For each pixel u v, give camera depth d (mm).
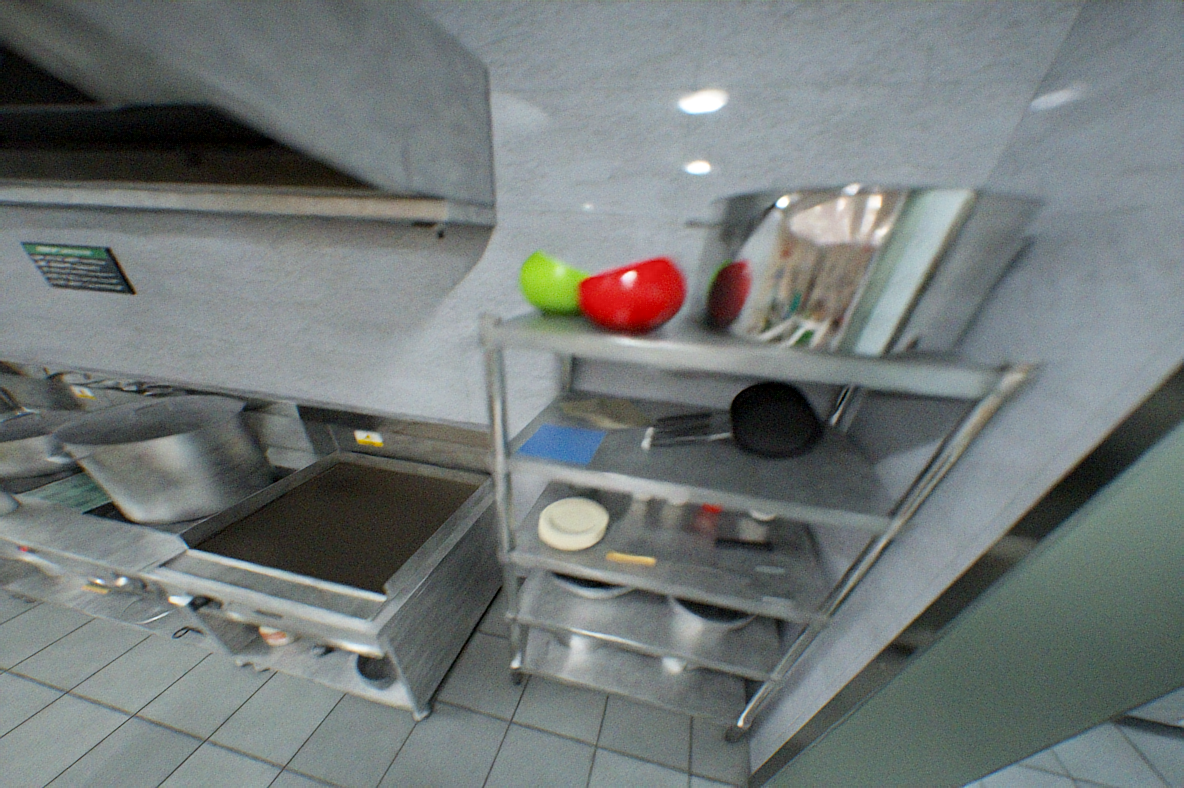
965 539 641
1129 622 542
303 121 528
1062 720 686
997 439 624
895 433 905
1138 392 449
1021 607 569
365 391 1507
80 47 518
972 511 640
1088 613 549
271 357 1520
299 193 886
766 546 1066
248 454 1356
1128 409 455
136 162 824
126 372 1778
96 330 1664
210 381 1680
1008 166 740
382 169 666
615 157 912
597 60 825
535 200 1001
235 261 1311
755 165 862
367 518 1319
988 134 757
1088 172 574
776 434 904
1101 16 613
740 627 1117
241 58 449
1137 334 463
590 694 1464
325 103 550
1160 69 506
